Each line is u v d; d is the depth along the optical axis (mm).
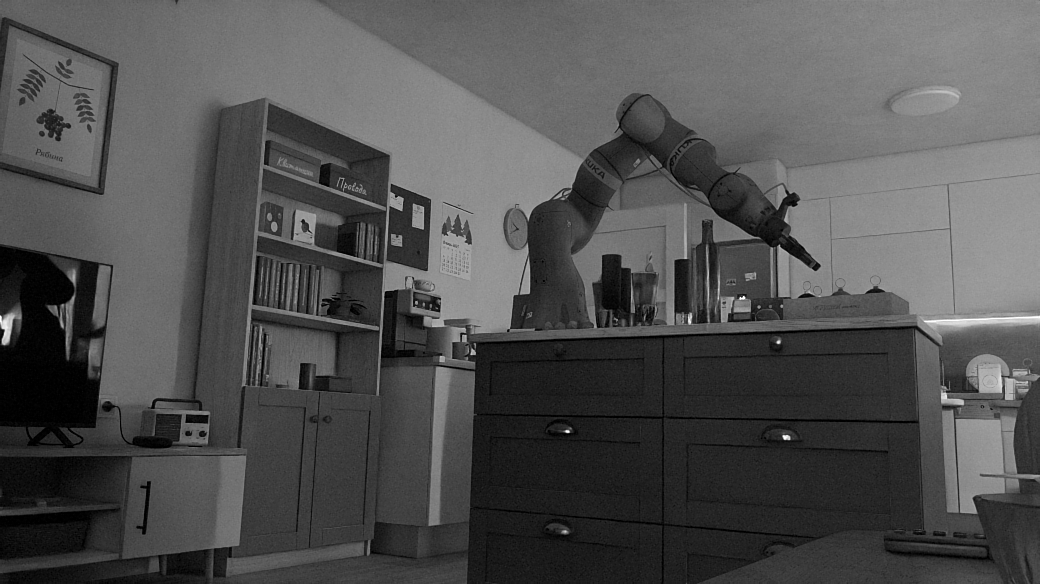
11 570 2457
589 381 2268
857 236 6246
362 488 3823
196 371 3489
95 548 2800
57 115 3051
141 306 3298
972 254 5822
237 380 3327
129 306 3255
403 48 4720
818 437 1928
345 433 3754
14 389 2660
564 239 2570
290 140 3949
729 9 4183
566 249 2573
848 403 1905
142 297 3303
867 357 1906
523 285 5678
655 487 2116
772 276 6162
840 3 4094
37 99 2994
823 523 1894
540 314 2542
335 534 3655
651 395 2159
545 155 6036
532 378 2364
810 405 1948
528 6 4212
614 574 2147
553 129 5913
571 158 6364
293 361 3881
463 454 4035
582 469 2240
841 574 811
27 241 2946
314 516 3559
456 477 3978
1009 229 5726
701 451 2076
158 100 3417
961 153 5958
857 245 6236
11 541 2552
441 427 3906
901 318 1858
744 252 6282
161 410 3086
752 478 2000
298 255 3812
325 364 4049
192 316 3489
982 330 5981
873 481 1860
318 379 3826
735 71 4889
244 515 3258
